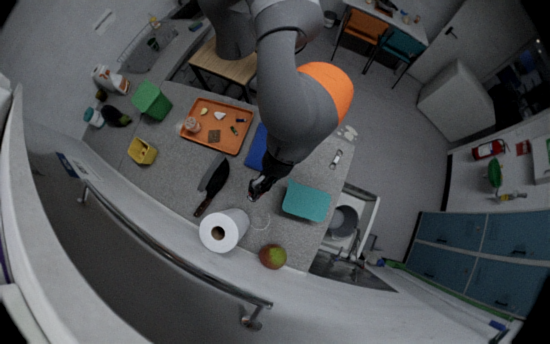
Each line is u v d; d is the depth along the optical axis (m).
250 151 0.741
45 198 0.187
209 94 0.823
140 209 0.559
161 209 0.691
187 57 0.995
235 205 0.717
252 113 0.770
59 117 0.575
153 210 0.627
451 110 1.304
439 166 1.592
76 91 0.646
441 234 1.027
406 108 1.749
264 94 0.244
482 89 0.860
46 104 0.436
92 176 0.509
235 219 0.514
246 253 0.672
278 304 0.373
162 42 0.942
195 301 0.269
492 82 1.924
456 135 1.458
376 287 0.673
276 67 0.218
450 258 0.798
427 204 1.517
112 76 0.701
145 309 0.177
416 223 1.474
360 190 1.348
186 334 0.172
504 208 0.541
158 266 0.317
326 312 0.381
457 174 1.352
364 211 1.462
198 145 0.773
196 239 0.588
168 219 0.630
